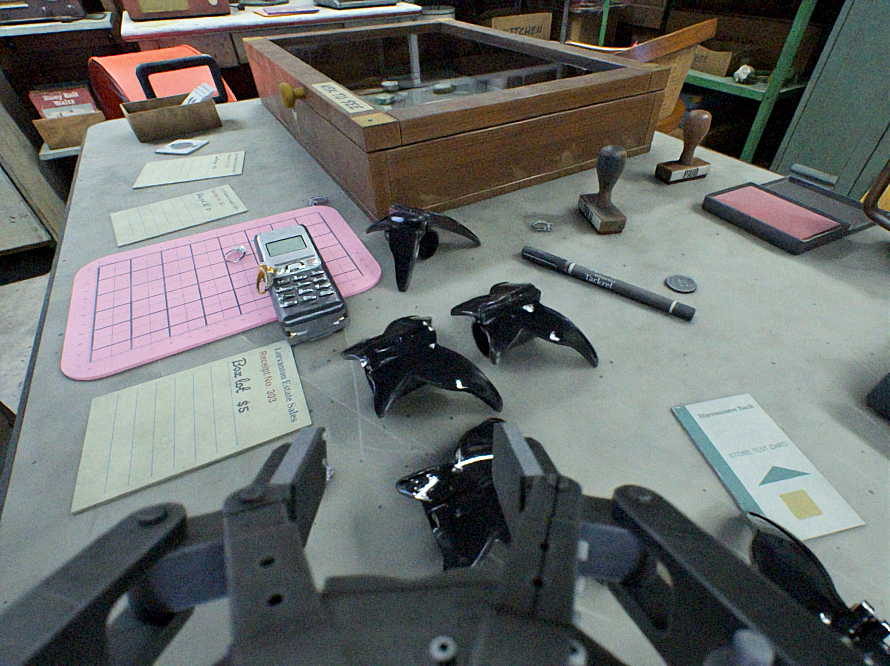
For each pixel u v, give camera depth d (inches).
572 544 3.18
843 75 55.51
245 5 73.00
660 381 11.58
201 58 41.82
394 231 15.20
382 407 9.81
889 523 8.72
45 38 68.88
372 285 14.90
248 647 2.23
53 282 15.41
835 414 10.70
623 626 7.49
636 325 13.25
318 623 2.37
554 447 10.13
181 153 24.41
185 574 3.62
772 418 10.64
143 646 3.35
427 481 8.24
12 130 64.21
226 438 10.37
